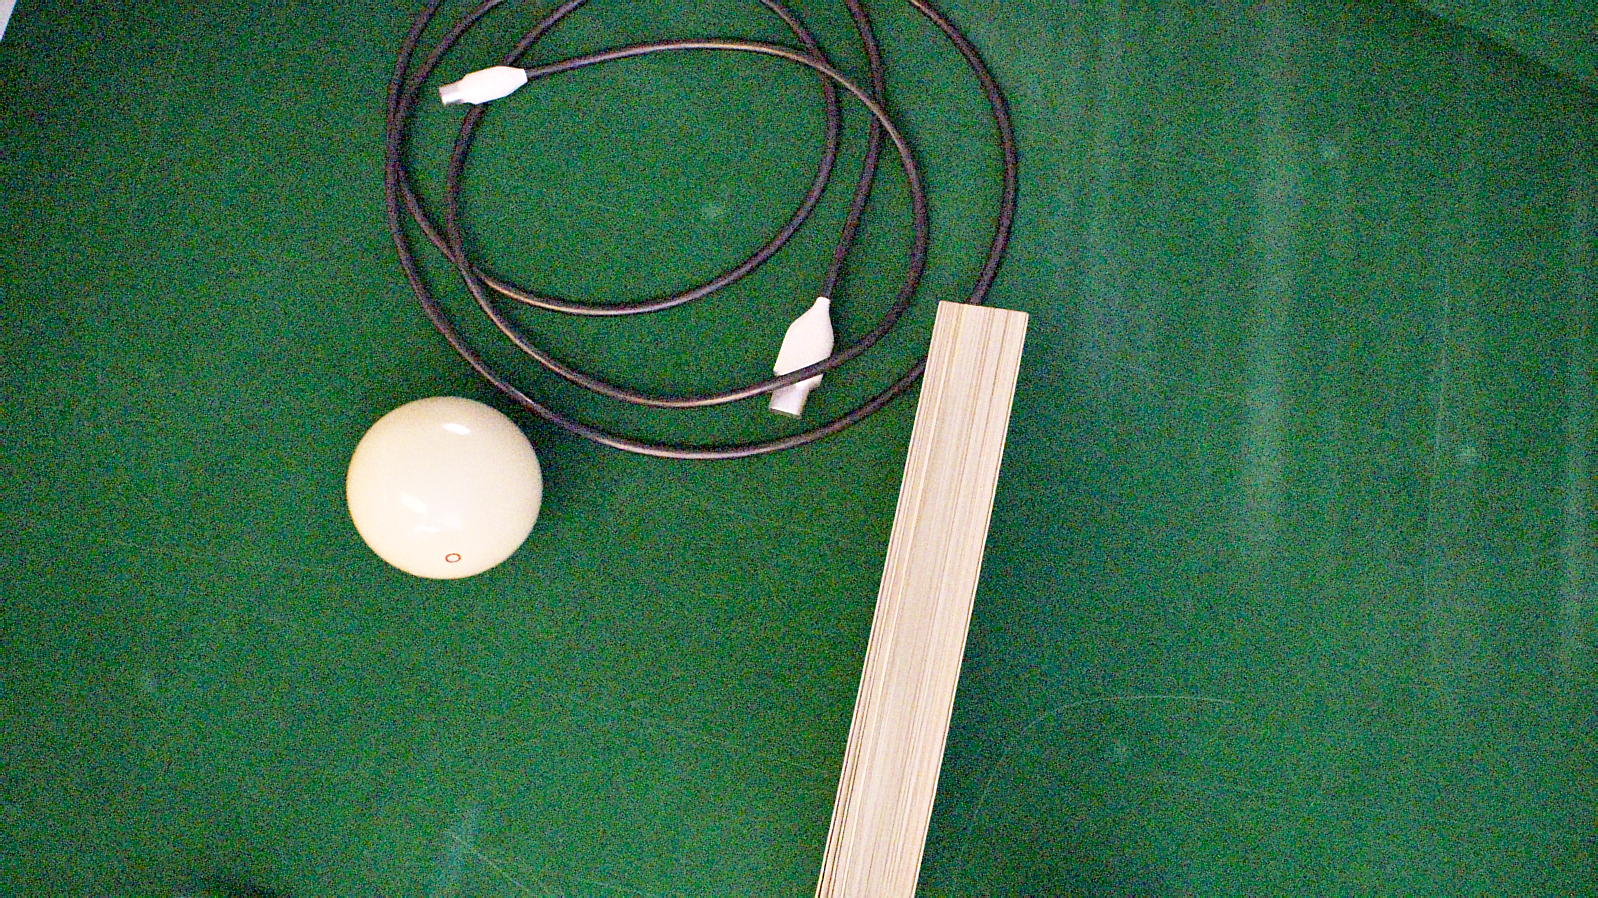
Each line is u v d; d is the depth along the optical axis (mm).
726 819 519
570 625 532
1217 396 548
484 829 518
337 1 580
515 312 555
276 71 574
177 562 537
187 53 576
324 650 531
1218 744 524
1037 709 526
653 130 568
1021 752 523
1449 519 539
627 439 542
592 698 527
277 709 526
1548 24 533
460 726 525
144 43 578
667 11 578
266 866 516
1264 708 526
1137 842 517
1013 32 576
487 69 559
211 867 515
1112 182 564
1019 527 539
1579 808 518
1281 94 571
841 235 553
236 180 566
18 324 555
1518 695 526
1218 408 547
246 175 566
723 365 550
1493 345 552
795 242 559
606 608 533
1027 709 526
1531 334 552
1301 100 571
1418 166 565
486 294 550
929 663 423
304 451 545
